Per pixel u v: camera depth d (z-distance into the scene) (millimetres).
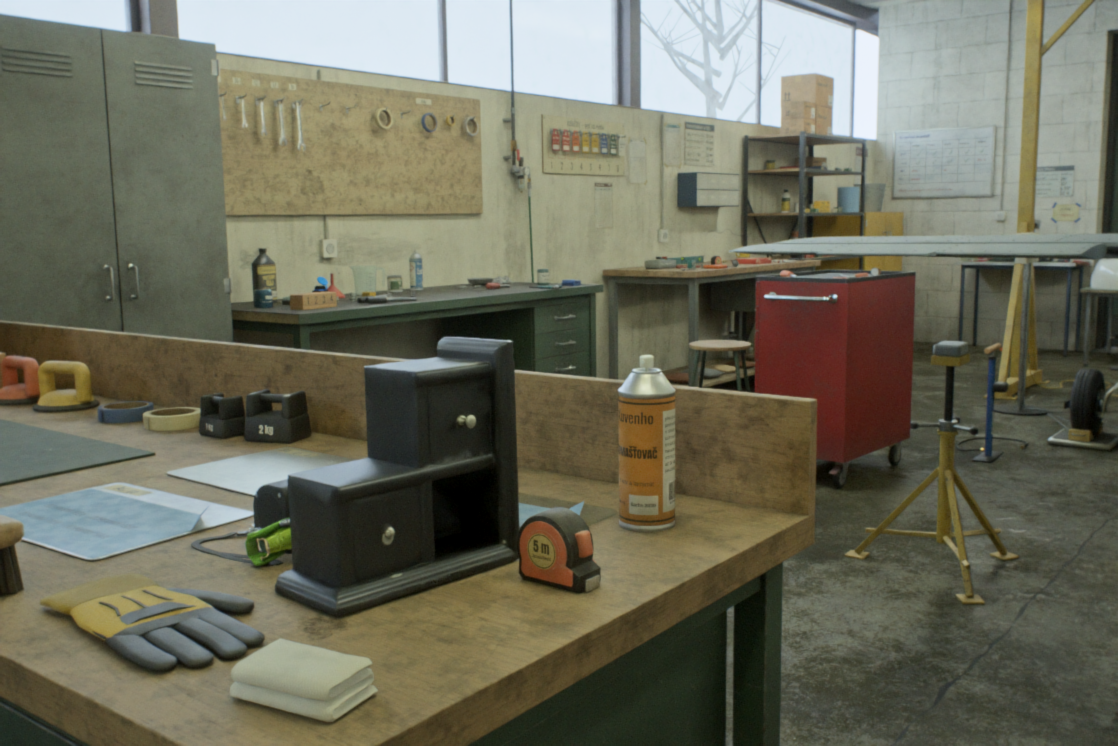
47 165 3538
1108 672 2842
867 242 3174
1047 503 4506
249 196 4693
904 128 10178
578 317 5500
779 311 4836
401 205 5419
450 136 5662
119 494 1420
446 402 1066
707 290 8002
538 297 5166
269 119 4746
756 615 1282
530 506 1328
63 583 1077
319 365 1809
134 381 2174
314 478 1016
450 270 5782
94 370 2266
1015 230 9676
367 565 1011
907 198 10226
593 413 1464
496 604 1000
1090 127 9201
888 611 3303
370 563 1014
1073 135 9290
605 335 6989
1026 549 3893
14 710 981
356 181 5172
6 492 1452
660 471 1217
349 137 5116
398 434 1064
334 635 931
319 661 804
